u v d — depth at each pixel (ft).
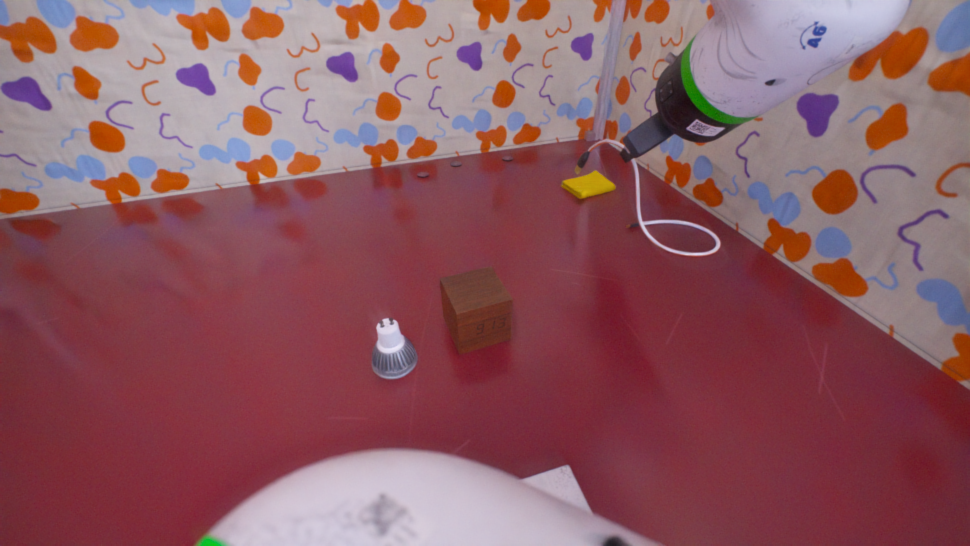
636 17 2.554
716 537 1.060
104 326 1.690
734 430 1.288
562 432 1.293
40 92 2.106
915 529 1.066
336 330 1.650
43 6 1.930
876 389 1.394
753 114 1.310
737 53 1.147
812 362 1.486
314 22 2.264
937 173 1.358
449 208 2.386
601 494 1.147
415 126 2.754
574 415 1.338
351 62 2.428
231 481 1.192
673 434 1.281
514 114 2.904
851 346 1.541
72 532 1.095
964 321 1.366
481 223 2.254
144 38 2.099
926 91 1.345
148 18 2.060
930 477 1.167
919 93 1.362
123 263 2.025
